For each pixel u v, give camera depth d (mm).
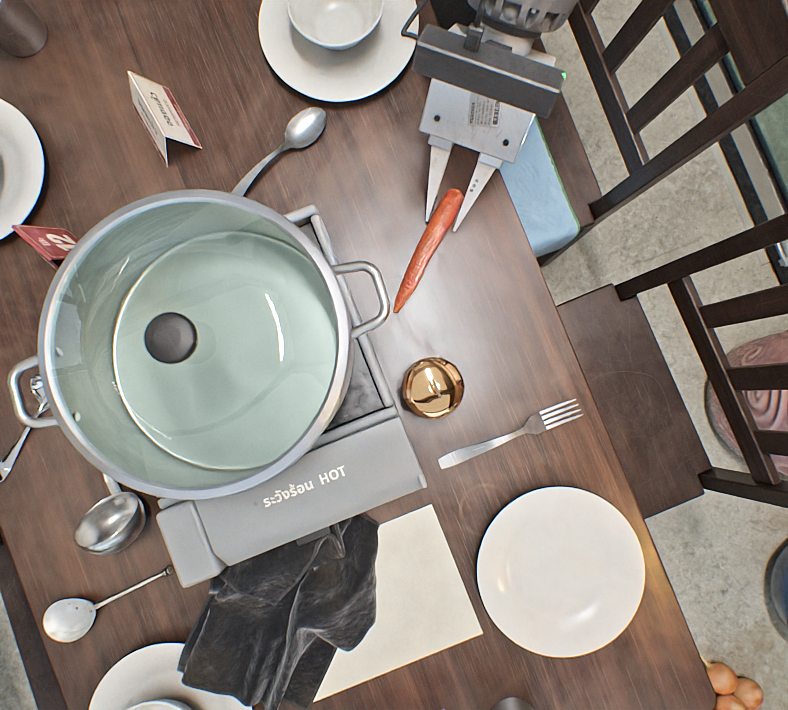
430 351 616
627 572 592
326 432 538
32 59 631
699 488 906
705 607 1341
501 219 622
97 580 608
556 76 401
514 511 593
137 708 554
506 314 618
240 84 629
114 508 606
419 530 608
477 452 604
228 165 626
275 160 626
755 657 1336
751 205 1353
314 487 516
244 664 586
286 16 623
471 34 390
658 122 1388
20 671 1340
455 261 620
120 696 593
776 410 1068
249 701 566
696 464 908
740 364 1220
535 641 587
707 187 1381
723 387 784
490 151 509
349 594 569
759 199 1320
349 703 602
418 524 609
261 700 588
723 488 861
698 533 1348
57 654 605
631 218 1379
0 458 613
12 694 1338
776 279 1371
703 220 1378
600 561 602
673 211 1379
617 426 911
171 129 588
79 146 627
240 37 631
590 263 1375
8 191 620
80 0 634
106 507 602
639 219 1378
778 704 1331
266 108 628
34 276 621
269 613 601
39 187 605
